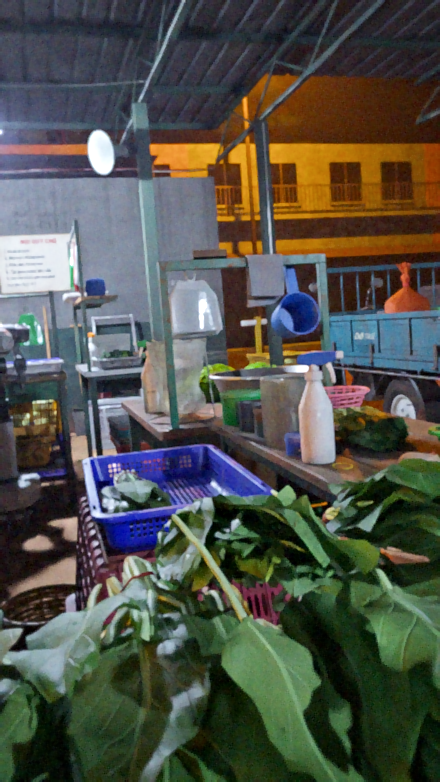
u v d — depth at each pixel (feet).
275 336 19.531
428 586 1.568
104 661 1.234
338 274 73.471
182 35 16.122
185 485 5.206
